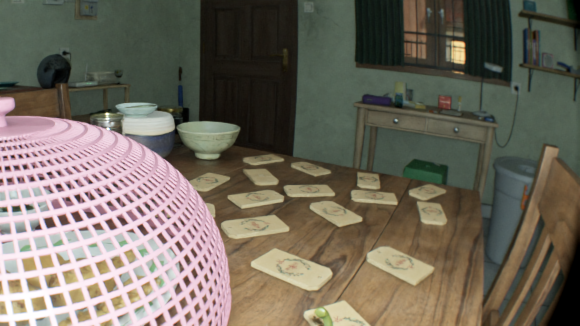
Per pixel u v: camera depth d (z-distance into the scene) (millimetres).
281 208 626
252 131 3437
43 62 2631
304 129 3089
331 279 402
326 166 862
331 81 2870
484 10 1841
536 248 337
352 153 2818
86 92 3145
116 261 399
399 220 541
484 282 1334
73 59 3009
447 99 2122
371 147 2617
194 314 265
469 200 583
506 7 1698
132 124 878
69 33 2945
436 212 539
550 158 365
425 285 353
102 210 605
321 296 371
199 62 3738
